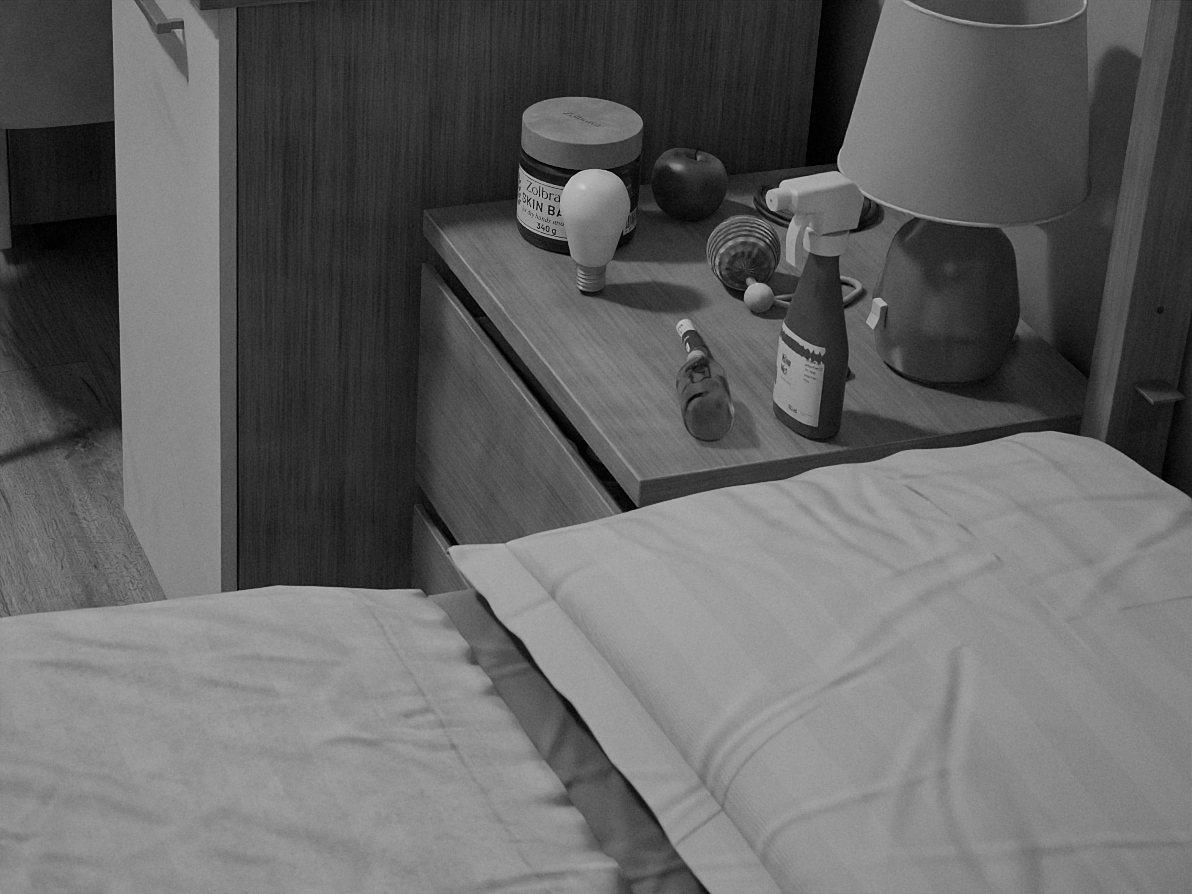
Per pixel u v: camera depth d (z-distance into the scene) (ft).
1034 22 7.096
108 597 9.408
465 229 7.881
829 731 5.328
